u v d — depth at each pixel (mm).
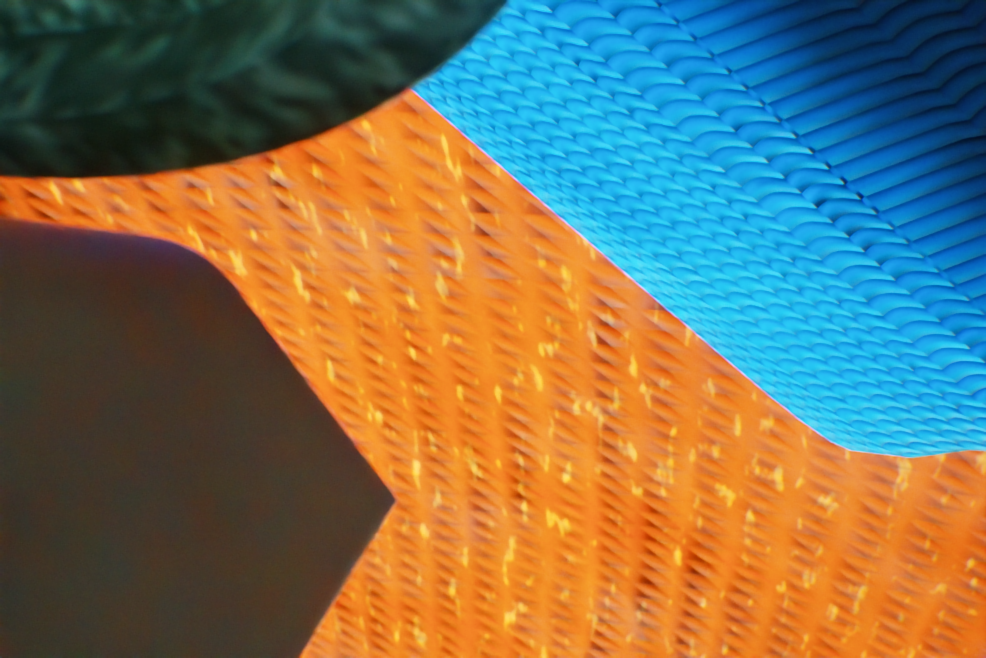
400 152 383
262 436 96
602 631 588
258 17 74
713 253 222
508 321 435
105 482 85
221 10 76
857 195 209
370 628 660
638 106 205
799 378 236
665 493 487
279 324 499
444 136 368
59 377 86
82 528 82
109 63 79
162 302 95
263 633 88
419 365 483
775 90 202
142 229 480
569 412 468
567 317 418
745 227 216
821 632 523
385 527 590
